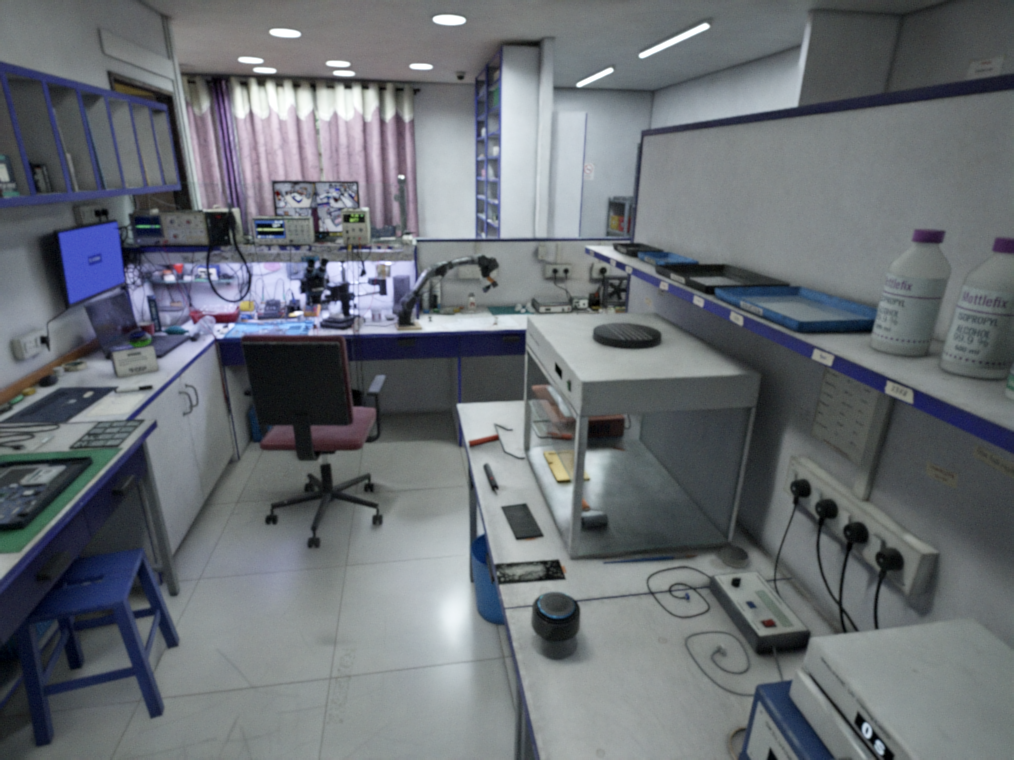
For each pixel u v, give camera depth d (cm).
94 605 166.8
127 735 176.4
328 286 331.1
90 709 184.6
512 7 365.7
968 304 71.8
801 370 121.8
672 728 92.8
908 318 79.6
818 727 64.9
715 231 153.1
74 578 177.5
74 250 262.9
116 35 330.5
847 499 105.8
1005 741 55.5
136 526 228.3
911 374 74.1
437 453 353.3
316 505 297.4
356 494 307.8
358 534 274.3
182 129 420.4
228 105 650.0
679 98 667.5
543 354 149.3
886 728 57.0
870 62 376.1
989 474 82.9
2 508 153.4
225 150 669.4
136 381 248.4
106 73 317.2
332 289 328.7
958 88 84.6
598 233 786.4
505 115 471.6
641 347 137.8
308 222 326.5
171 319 330.9
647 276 144.3
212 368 307.0
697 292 122.3
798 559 125.5
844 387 109.8
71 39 284.5
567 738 90.9
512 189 493.0
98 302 275.5
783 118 124.0
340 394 241.0
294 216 333.9
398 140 697.2
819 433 117.2
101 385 243.4
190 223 315.2
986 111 81.0
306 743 174.8
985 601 84.4
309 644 210.9
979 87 81.6
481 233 652.0
